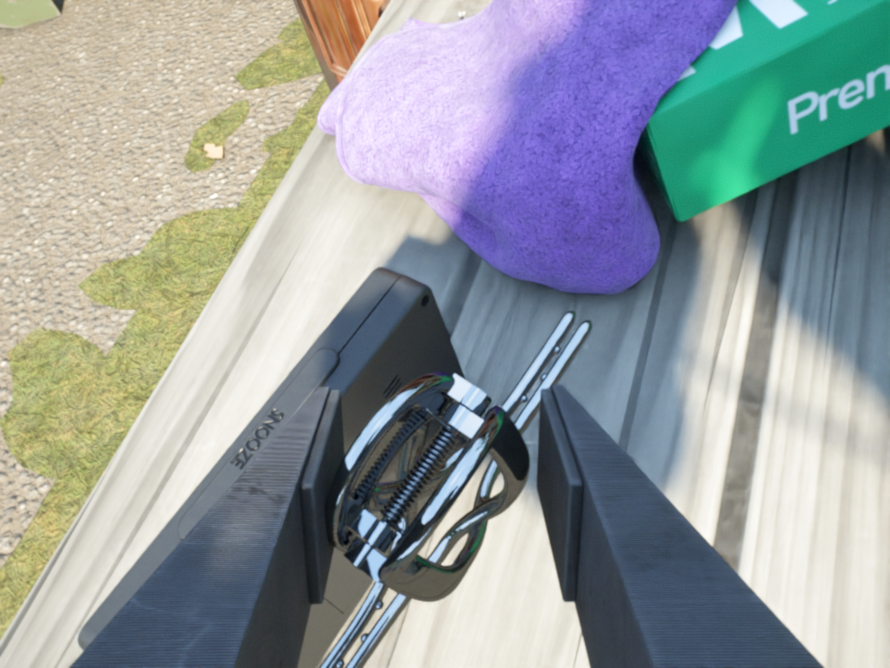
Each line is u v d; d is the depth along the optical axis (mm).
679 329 339
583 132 299
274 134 1386
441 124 360
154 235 1300
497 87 345
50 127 1572
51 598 335
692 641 74
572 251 325
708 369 325
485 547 303
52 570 343
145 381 1118
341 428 134
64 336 1210
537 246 329
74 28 1794
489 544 303
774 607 267
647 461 308
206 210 1307
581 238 318
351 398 239
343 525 116
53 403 1133
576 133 300
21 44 1807
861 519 277
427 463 122
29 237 1377
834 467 290
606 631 91
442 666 281
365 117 405
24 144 1557
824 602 265
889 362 308
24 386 1167
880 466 286
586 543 103
